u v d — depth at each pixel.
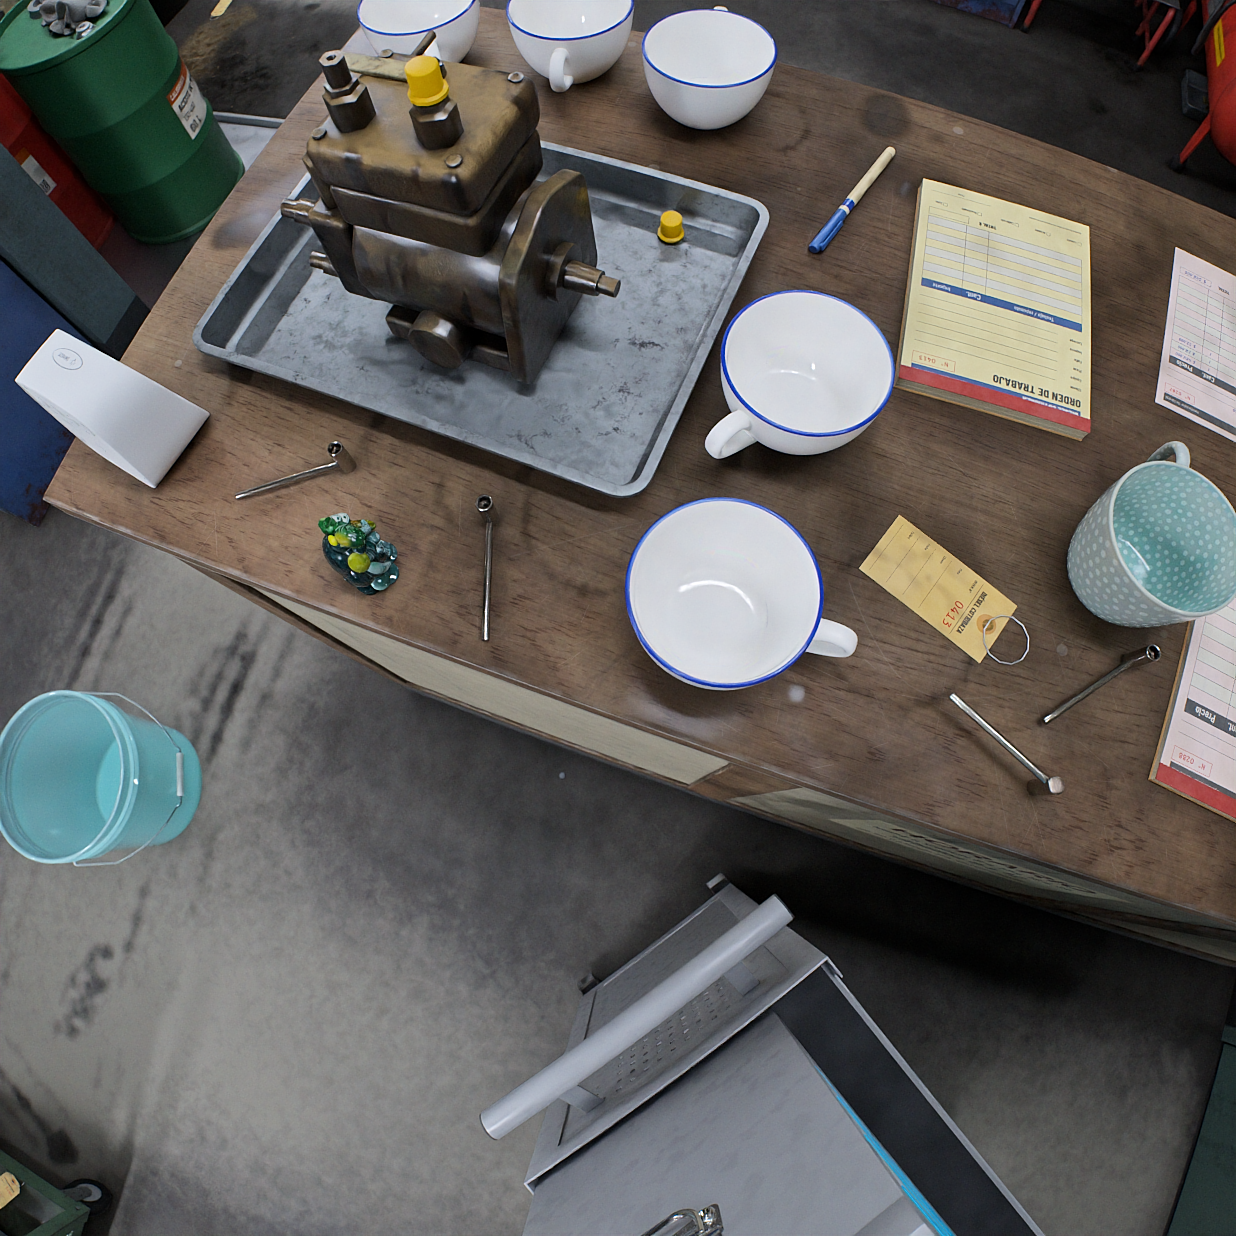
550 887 1.318
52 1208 1.053
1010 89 1.809
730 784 0.802
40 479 1.493
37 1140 1.195
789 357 0.481
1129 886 0.406
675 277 0.517
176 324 0.524
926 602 0.452
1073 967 1.249
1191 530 0.414
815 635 0.394
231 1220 1.163
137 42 1.272
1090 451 0.477
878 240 0.525
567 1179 0.522
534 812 1.353
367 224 0.397
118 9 1.190
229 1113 1.217
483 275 0.410
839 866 1.314
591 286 0.435
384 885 1.324
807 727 0.436
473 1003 1.269
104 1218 1.157
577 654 0.450
